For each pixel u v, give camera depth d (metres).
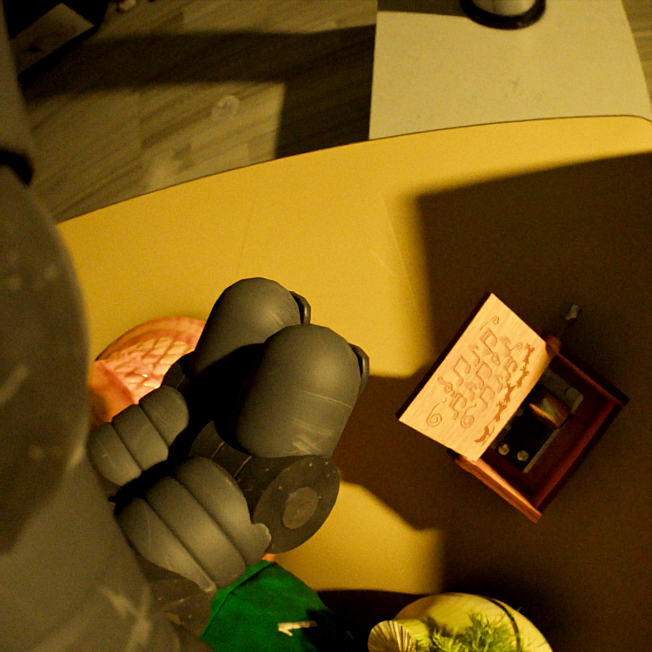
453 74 0.695
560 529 0.208
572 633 0.196
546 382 0.215
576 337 0.217
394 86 0.727
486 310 0.171
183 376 0.102
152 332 0.280
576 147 0.225
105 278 0.323
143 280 0.309
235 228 0.288
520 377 0.187
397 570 0.234
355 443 0.250
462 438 0.189
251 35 1.220
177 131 1.260
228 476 0.074
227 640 0.145
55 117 1.509
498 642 0.134
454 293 0.241
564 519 0.208
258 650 0.141
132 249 0.316
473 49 0.687
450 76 0.696
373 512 0.242
